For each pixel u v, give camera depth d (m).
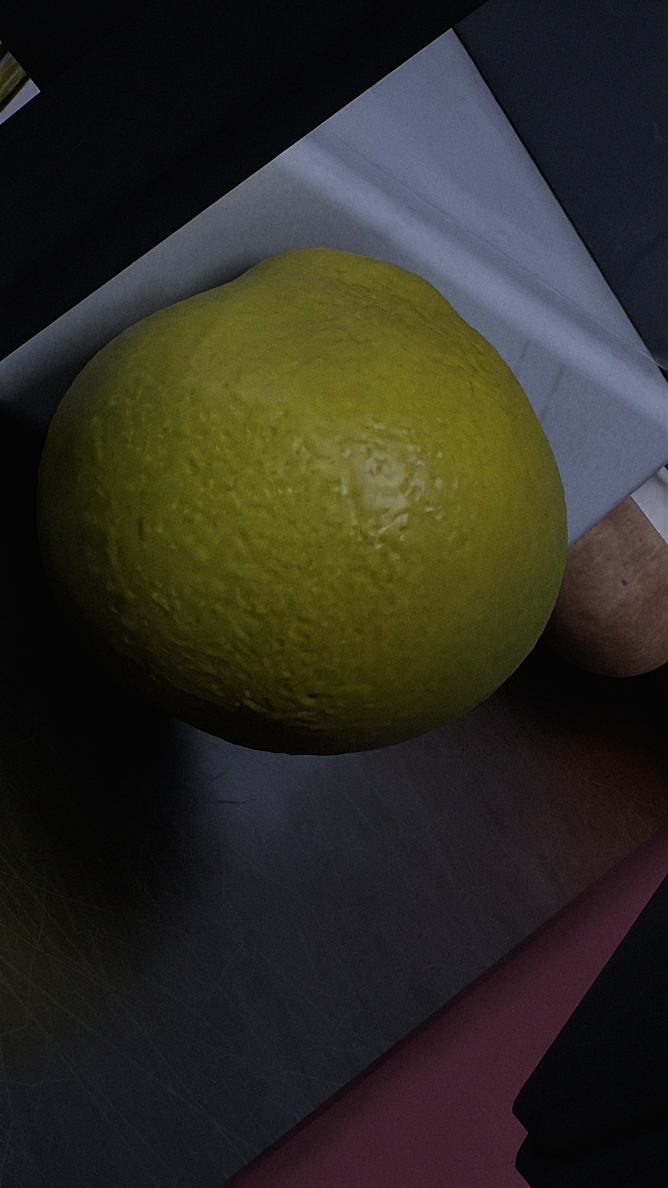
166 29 0.110
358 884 0.450
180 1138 0.364
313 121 0.111
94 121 0.113
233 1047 0.389
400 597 0.397
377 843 0.466
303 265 0.420
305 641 0.398
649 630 0.565
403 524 0.394
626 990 0.136
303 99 0.110
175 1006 0.385
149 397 0.401
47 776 0.401
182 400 0.398
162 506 0.397
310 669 0.401
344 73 0.109
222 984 0.398
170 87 0.111
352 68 0.109
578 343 0.472
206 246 0.432
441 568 0.398
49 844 0.389
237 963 0.405
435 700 0.412
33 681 0.417
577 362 0.474
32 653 0.422
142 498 0.398
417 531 0.395
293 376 0.397
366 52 0.108
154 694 0.416
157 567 0.399
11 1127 0.339
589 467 0.491
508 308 0.461
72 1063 0.357
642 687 0.616
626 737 0.587
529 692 0.564
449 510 0.397
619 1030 0.132
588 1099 0.128
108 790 0.411
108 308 0.435
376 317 0.408
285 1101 0.389
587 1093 0.128
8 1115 0.340
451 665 0.407
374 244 0.442
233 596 0.396
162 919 0.398
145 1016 0.377
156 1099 0.366
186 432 0.396
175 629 0.402
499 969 0.277
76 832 0.396
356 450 0.393
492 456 0.403
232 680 0.405
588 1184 0.128
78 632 0.420
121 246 0.117
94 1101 0.355
